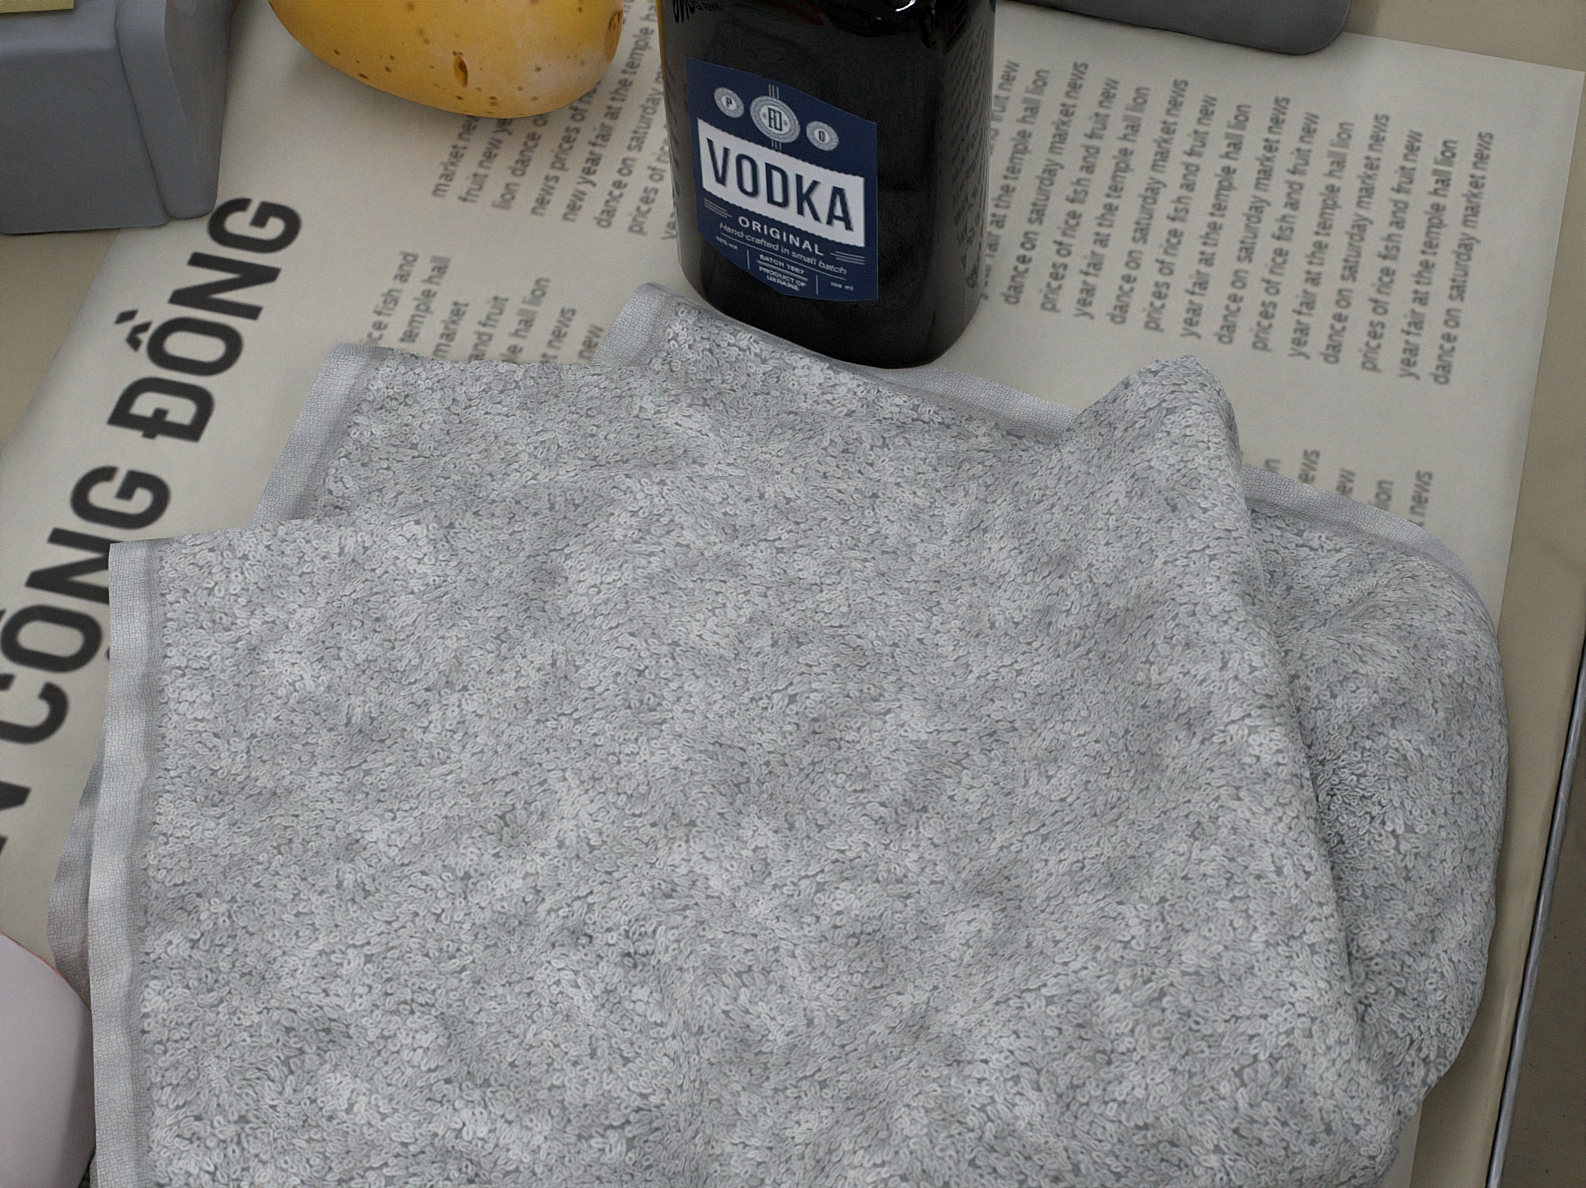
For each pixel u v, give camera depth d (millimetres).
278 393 604
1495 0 660
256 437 598
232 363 609
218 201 636
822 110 543
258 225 631
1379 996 490
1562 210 624
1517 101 642
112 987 496
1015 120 643
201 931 497
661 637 526
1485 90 644
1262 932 451
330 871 505
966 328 609
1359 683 517
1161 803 473
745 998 475
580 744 513
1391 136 637
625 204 632
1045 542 533
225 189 638
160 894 504
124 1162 481
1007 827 492
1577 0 660
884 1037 465
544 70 615
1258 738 473
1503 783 525
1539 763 546
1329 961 451
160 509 588
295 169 640
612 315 614
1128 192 630
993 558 540
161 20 589
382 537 556
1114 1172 441
